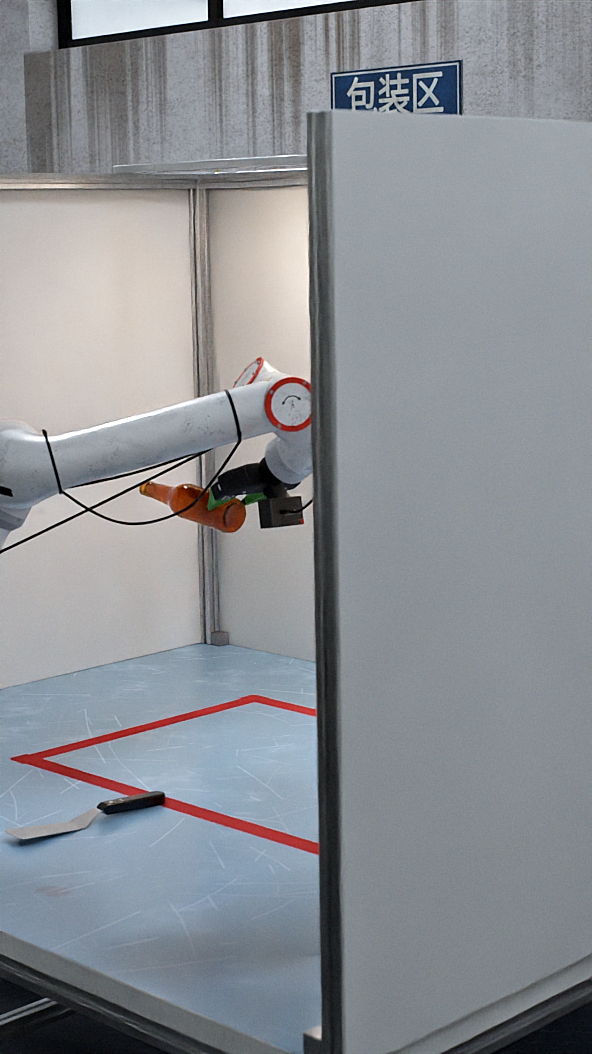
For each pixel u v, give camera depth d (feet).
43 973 7.488
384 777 6.224
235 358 12.358
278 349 12.060
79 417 11.868
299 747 10.211
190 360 12.503
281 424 8.681
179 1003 6.853
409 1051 6.506
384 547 6.104
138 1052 12.902
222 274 12.342
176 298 12.356
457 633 6.425
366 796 6.167
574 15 15.370
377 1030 6.336
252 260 12.123
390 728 6.220
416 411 6.149
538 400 6.621
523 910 6.876
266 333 12.120
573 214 6.658
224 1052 6.737
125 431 8.549
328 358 5.867
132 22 20.133
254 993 6.932
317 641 6.069
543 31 15.619
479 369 6.364
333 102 17.453
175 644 12.670
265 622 12.487
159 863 8.381
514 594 6.636
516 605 6.651
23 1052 12.929
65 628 11.963
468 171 6.216
